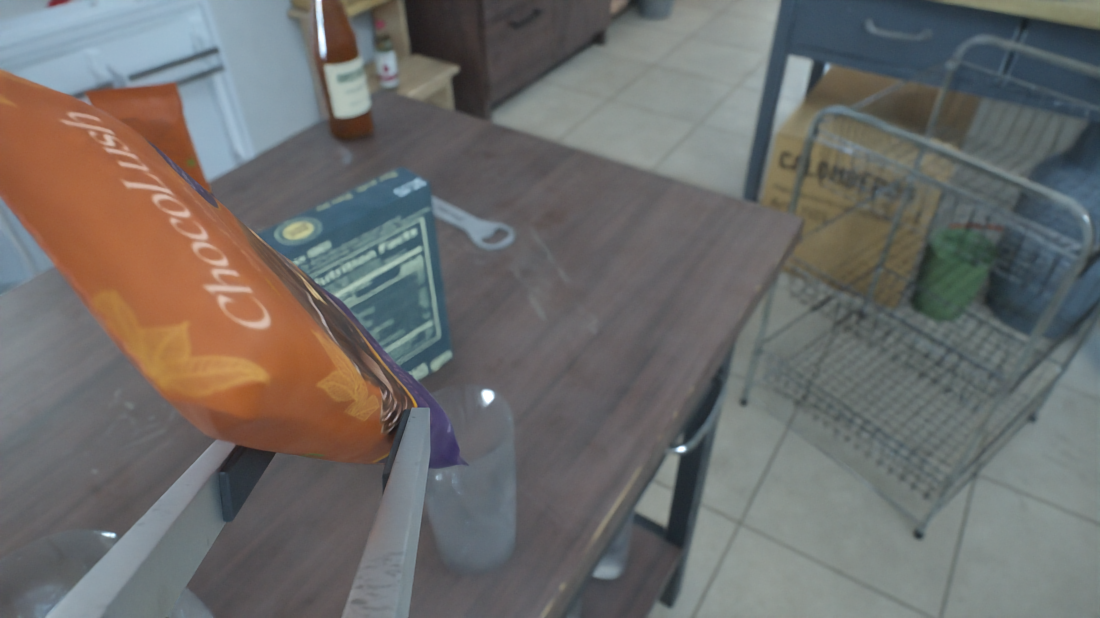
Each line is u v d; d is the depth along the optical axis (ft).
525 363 2.238
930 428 5.729
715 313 2.409
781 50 6.047
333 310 0.640
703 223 2.793
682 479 3.800
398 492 0.479
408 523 0.446
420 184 1.832
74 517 1.837
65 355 2.265
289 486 1.906
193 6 5.731
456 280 2.538
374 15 8.952
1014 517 5.135
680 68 10.780
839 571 4.836
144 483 1.913
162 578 0.423
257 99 8.158
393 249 1.855
